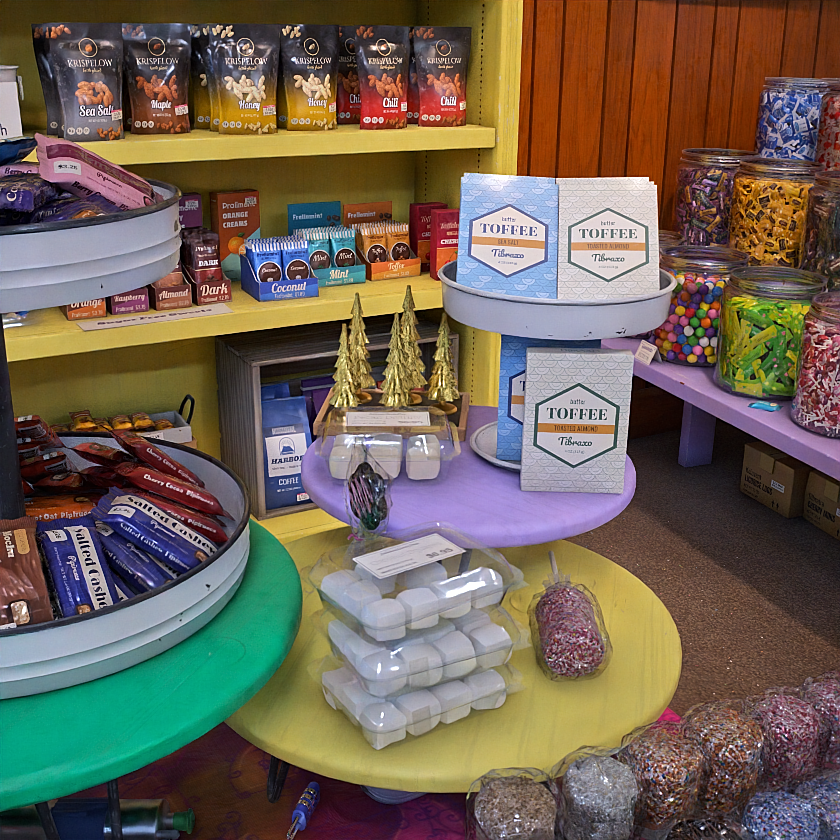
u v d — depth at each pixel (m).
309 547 1.151
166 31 1.967
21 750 0.673
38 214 0.742
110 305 2.031
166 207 0.769
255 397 2.236
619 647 0.968
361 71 2.095
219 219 2.255
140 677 0.754
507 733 0.846
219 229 2.262
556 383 0.990
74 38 1.815
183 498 0.922
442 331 1.173
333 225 2.377
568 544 1.165
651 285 1.025
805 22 3.030
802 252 2.570
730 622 2.180
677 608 2.233
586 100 2.743
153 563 0.830
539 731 0.849
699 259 2.733
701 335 2.464
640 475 2.914
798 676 1.993
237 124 1.987
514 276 1.039
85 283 0.708
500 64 2.165
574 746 0.832
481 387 2.428
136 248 0.737
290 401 2.354
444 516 0.971
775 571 2.392
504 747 0.829
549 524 0.965
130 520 0.825
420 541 0.867
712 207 2.748
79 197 0.770
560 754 0.824
